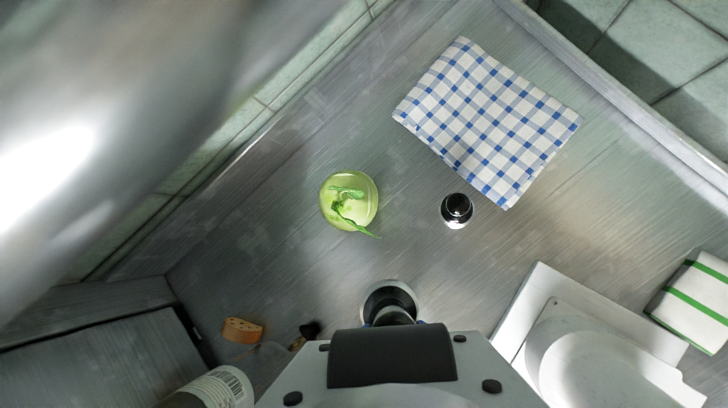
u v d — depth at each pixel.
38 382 0.369
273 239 0.549
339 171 0.486
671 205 0.424
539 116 0.465
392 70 0.532
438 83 0.493
